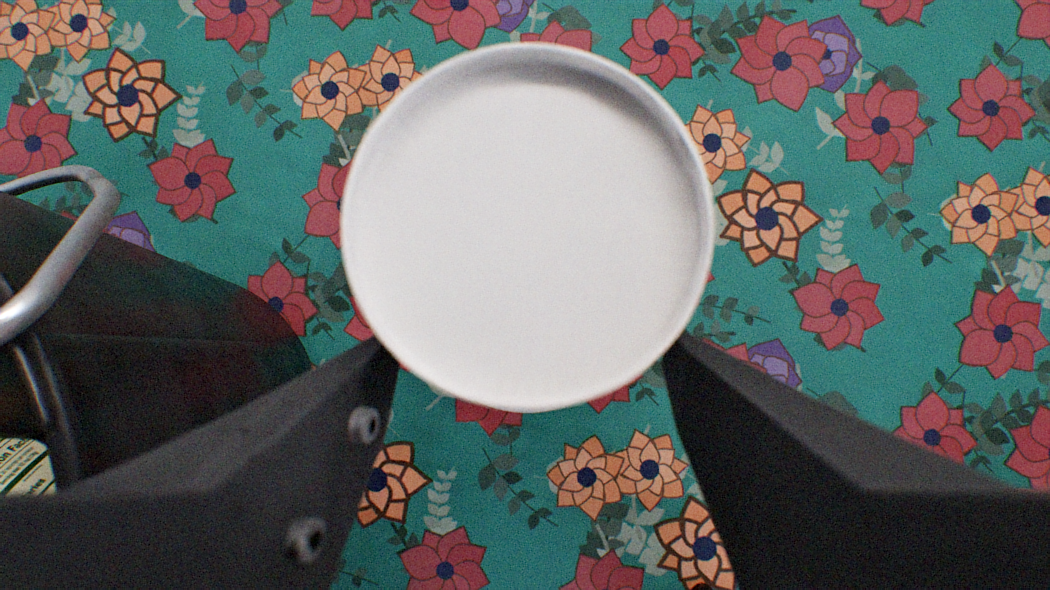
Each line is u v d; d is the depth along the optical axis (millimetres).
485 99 90
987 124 392
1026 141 391
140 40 408
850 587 58
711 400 87
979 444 385
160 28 408
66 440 131
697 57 398
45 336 146
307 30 405
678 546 388
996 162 391
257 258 401
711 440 88
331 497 83
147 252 274
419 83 84
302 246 400
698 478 94
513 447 392
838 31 396
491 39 402
